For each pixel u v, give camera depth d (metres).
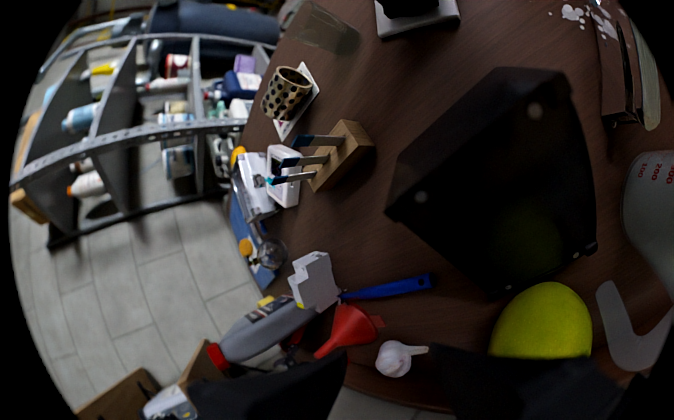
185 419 0.114
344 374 0.083
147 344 0.331
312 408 0.051
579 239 0.066
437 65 0.129
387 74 0.162
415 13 0.112
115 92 0.262
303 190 0.299
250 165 0.332
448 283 0.177
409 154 0.111
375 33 0.152
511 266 0.098
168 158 0.521
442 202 0.082
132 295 0.371
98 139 0.192
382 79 0.167
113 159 0.323
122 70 0.267
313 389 0.056
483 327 0.156
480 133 0.056
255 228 0.488
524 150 0.054
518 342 0.073
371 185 0.212
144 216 0.511
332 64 0.199
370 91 0.180
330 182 0.229
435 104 0.143
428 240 0.101
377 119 0.185
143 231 0.490
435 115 0.146
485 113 0.059
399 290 0.200
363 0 0.142
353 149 0.179
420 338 0.217
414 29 0.127
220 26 0.704
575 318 0.052
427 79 0.140
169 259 0.531
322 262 0.285
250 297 0.680
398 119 0.170
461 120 0.075
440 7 0.097
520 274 0.101
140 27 0.345
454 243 0.098
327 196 0.264
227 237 0.730
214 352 0.207
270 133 0.328
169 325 0.426
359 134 0.185
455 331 0.180
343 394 0.277
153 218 0.538
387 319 0.248
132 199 0.488
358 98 0.192
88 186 0.262
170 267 0.522
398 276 0.218
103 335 0.209
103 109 0.204
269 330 0.271
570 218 0.061
